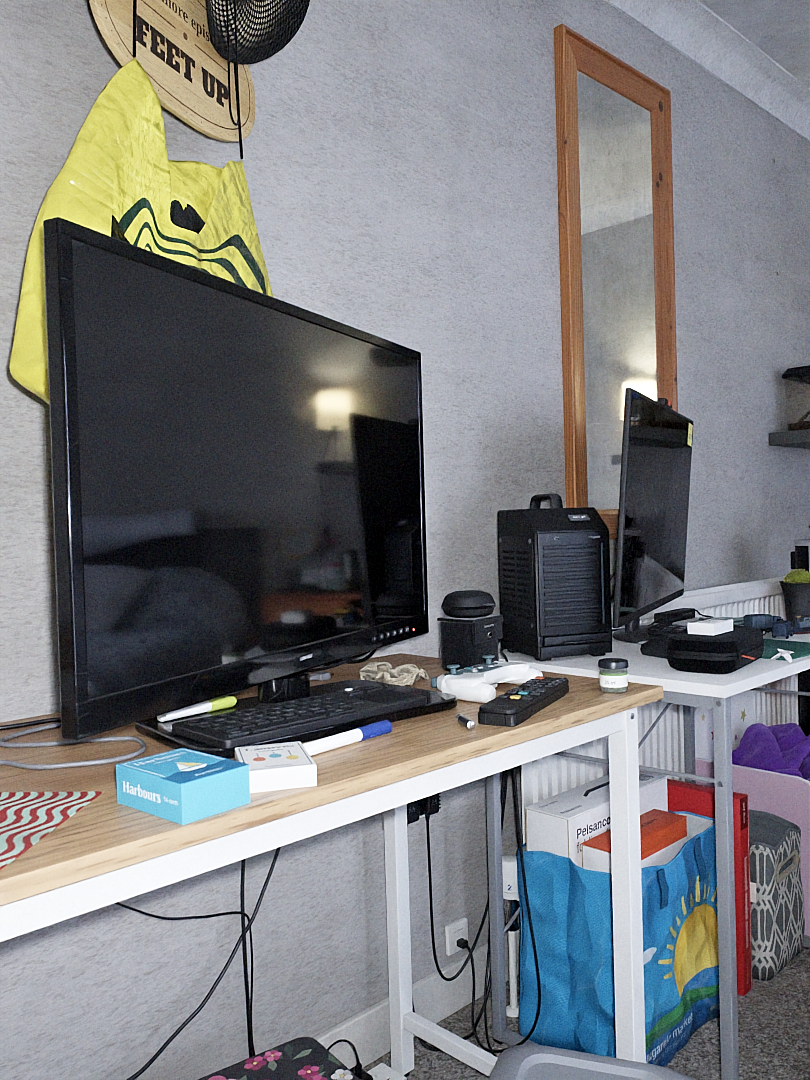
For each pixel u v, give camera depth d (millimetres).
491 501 1867
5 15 1180
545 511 1596
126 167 1061
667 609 2155
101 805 772
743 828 1793
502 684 1278
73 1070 1234
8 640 1177
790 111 2907
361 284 1617
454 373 1790
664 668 1456
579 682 1276
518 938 1896
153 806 740
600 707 1123
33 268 992
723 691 1296
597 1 2157
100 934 1263
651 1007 1545
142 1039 1307
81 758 932
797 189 2983
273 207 1482
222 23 1242
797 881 1929
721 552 2585
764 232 2802
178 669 886
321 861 1544
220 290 957
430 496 1739
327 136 1564
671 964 1590
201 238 1168
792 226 2952
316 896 1535
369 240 1632
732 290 2646
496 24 1890
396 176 1681
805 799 1996
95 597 789
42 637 1209
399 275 1685
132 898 1298
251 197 1451
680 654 1414
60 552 767
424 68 1736
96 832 703
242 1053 1428
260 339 1023
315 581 1122
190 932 1364
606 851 1550
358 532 1225
